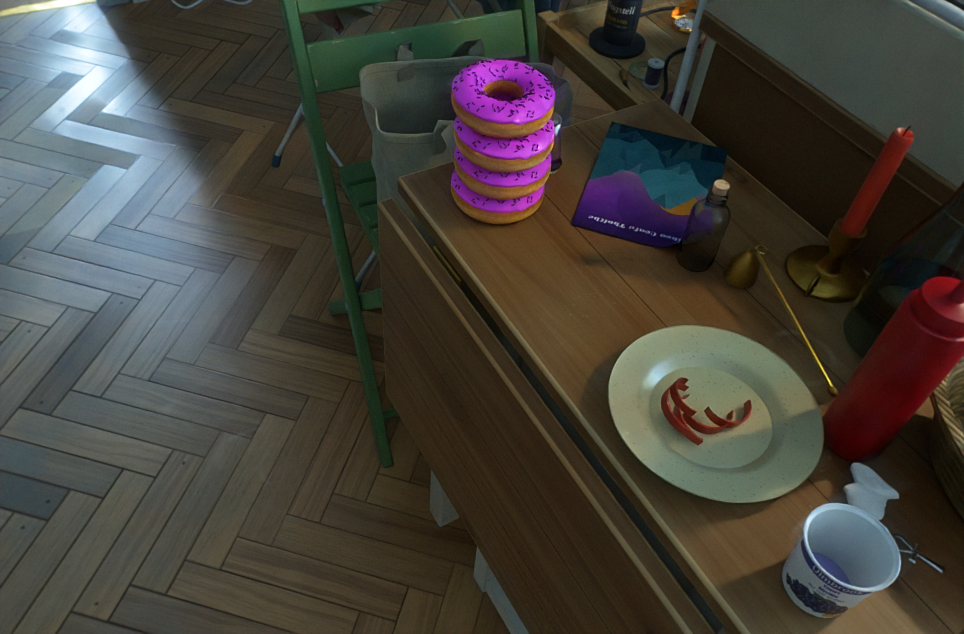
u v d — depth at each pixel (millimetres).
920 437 721
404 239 885
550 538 803
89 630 1290
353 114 2248
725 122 1023
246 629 1305
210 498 1452
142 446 1513
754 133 987
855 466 674
